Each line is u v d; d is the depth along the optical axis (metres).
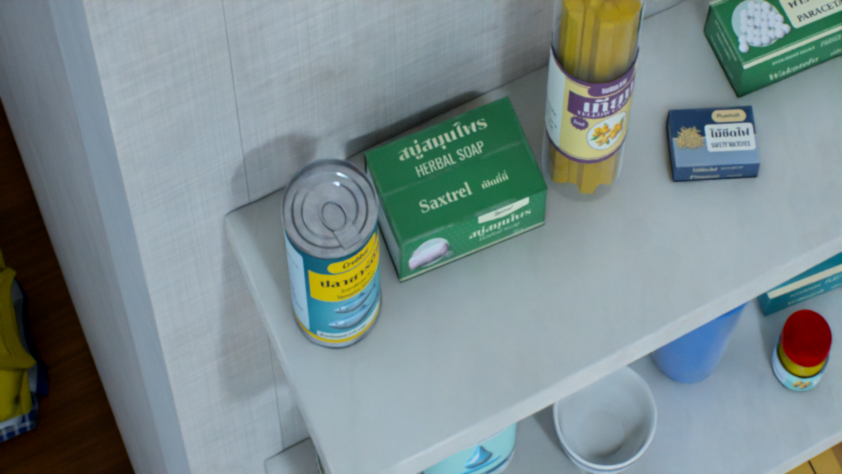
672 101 1.072
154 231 1.018
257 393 1.212
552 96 0.984
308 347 0.999
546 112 1.007
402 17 0.983
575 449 1.275
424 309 1.009
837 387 1.308
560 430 1.259
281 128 1.004
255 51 0.943
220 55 0.931
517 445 1.290
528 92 1.075
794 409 1.301
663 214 1.036
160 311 1.081
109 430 2.509
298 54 0.963
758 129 1.062
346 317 0.975
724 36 1.066
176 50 0.911
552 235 1.030
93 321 2.070
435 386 0.987
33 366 2.503
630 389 1.283
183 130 0.963
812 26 1.064
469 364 0.993
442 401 0.983
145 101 0.929
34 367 2.502
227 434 1.234
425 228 0.993
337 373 0.991
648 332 1.001
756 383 1.311
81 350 2.567
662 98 1.073
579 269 1.020
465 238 1.009
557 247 1.027
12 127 2.652
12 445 2.499
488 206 0.999
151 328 1.145
